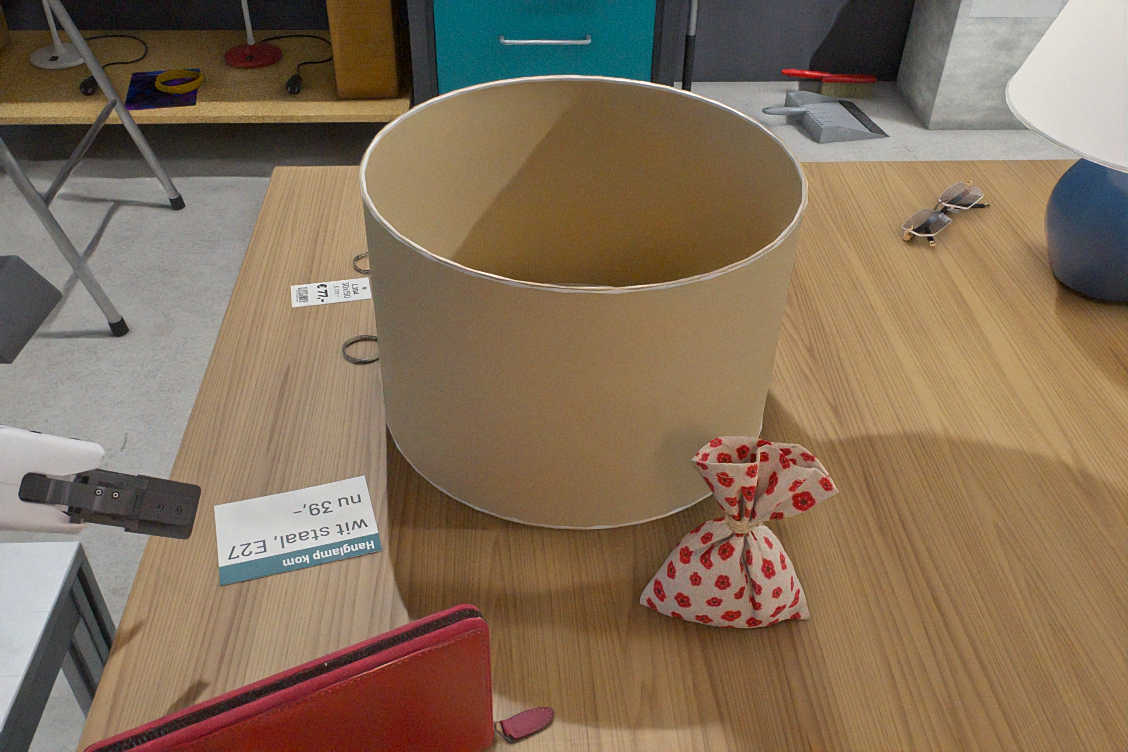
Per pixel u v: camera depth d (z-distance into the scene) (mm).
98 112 2460
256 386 821
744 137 773
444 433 691
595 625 644
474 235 871
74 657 923
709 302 609
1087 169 900
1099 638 645
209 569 673
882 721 595
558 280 932
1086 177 898
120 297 2172
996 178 1128
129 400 1911
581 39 2369
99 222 2410
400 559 683
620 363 616
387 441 774
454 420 676
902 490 744
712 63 3101
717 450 594
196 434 775
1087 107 801
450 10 2309
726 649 632
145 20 2916
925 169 1141
